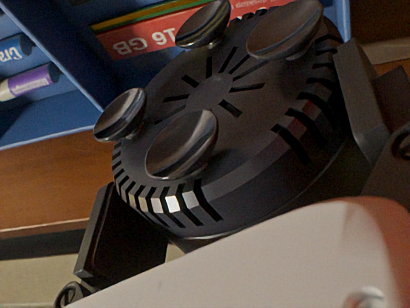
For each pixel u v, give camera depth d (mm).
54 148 406
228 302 76
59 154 402
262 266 75
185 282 86
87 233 157
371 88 96
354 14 265
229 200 124
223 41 160
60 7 269
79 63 287
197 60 165
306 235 72
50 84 323
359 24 272
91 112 338
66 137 404
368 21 269
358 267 62
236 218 129
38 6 248
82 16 276
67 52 274
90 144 391
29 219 396
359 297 61
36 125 358
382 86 106
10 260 394
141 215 155
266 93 127
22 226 398
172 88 166
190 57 170
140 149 157
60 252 404
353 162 125
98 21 277
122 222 163
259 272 75
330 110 116
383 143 92
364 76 100
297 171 119
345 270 63
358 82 100
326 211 72
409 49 289
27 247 420
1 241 435
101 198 165
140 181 146
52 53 259
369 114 92
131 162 156
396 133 88
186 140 128
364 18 267
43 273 376
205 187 124
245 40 151
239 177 119
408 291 56
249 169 118
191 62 167
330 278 64
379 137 91
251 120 125
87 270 146
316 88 114
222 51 157
